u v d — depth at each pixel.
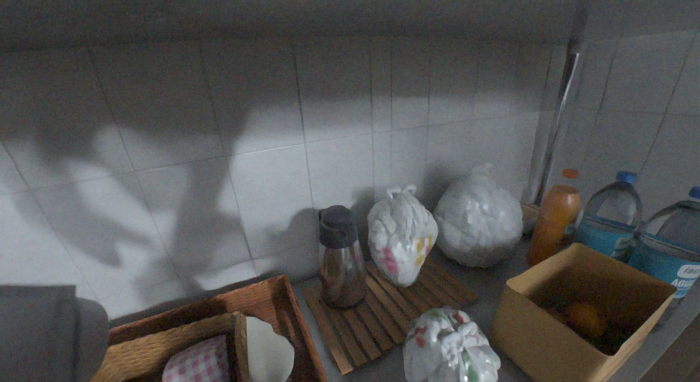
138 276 0.596
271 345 0.541
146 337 0.472
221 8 0.308
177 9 0.292
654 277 0.443
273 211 0.679
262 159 0.619
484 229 0.666
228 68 0.522
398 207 0.625
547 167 0.988
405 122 0.739
